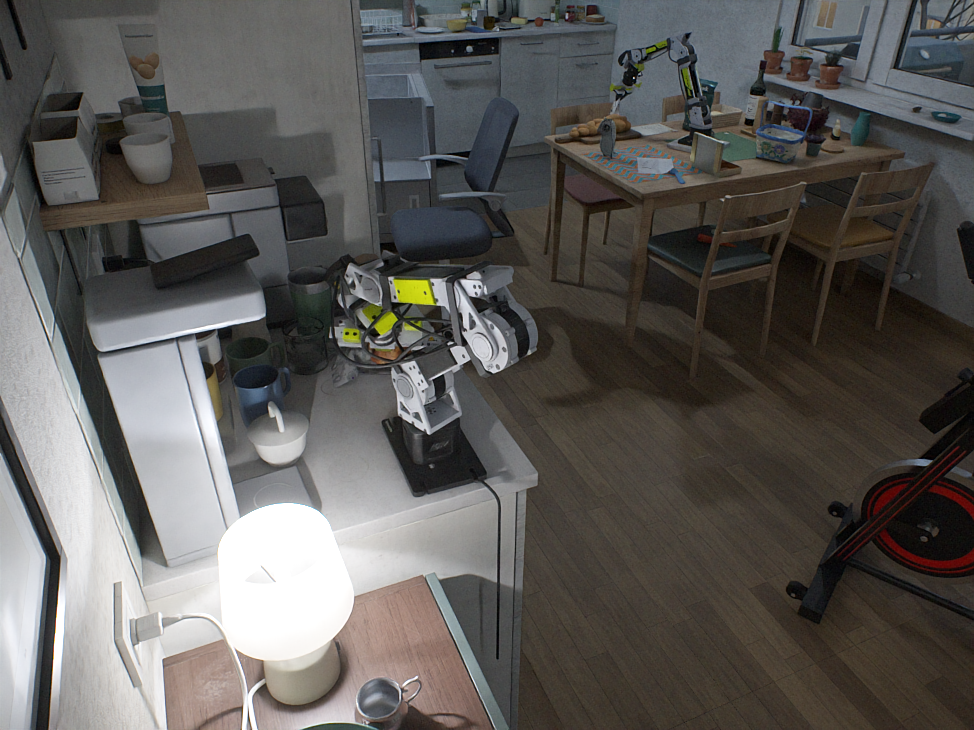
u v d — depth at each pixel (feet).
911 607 6.951
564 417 9.422
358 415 4.504
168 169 3.288
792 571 7.311
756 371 10.350
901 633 6.707
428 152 12.462
